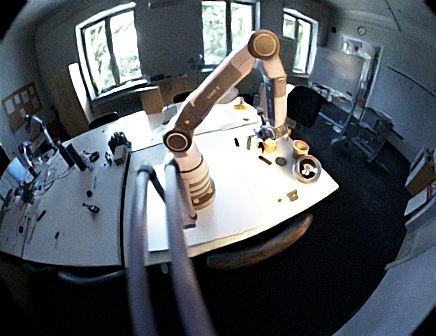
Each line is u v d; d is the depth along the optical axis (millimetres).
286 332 493
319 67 2040
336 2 1530
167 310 659
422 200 684
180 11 1865
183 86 2772
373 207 1226
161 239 508
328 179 750
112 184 691
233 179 751
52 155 921
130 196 671
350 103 4605
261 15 2342
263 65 304
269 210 631
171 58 2580
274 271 934
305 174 726
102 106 2465
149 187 704
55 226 402
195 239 519
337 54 1552
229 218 592
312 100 1295
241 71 309
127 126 1240
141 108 2963
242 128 1153
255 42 251
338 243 1019
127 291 707
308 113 1370
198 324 53
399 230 851
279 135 450
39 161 805
